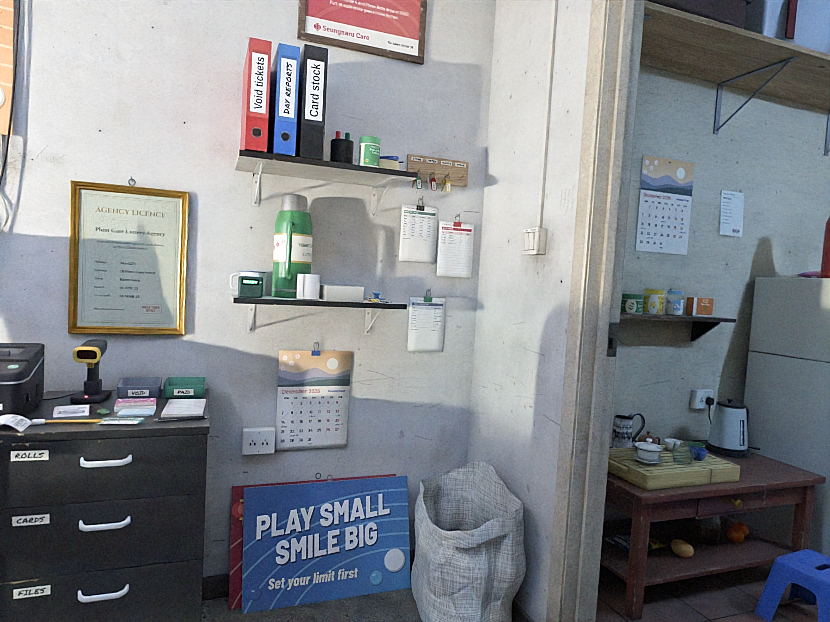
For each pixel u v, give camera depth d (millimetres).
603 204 1586
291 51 1631
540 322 1805
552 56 1773
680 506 2009
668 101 2485
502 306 2038
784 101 2735
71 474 1326
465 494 2049
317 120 1681
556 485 1678
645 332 2544
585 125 1600
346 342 2052
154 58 1759
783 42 2160
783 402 2560
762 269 2774
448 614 1672
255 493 1949
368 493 2089
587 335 1602
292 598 1933
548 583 1721
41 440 1299
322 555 1993
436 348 2175
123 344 1793
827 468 2372
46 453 1304
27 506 1300
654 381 2585
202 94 1816
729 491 2040
